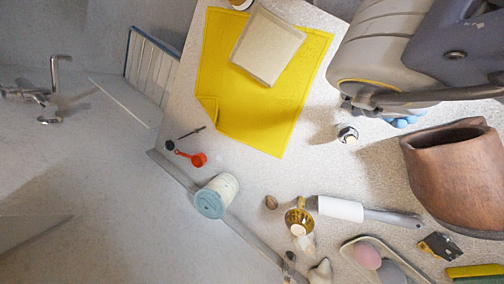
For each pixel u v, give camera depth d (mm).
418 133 322
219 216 484
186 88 545
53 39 760
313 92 396
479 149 229
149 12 1019
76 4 751
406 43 80
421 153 263
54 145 530
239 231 594
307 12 355
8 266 313
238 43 408
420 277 413
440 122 321
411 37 80
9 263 316
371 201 415
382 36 86
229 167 570
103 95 846
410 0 79
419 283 422
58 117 602
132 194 529
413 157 280
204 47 474
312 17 354
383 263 421
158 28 1127
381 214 387
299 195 493
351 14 845
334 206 413
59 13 726
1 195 383
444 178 257
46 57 777
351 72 98
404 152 304
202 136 578
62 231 385
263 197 549
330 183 444
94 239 401
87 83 859
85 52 885
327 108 394
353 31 101
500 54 51
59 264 345
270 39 377
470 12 55
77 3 751
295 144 451
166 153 685
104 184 511
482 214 240
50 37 749
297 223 381
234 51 416
